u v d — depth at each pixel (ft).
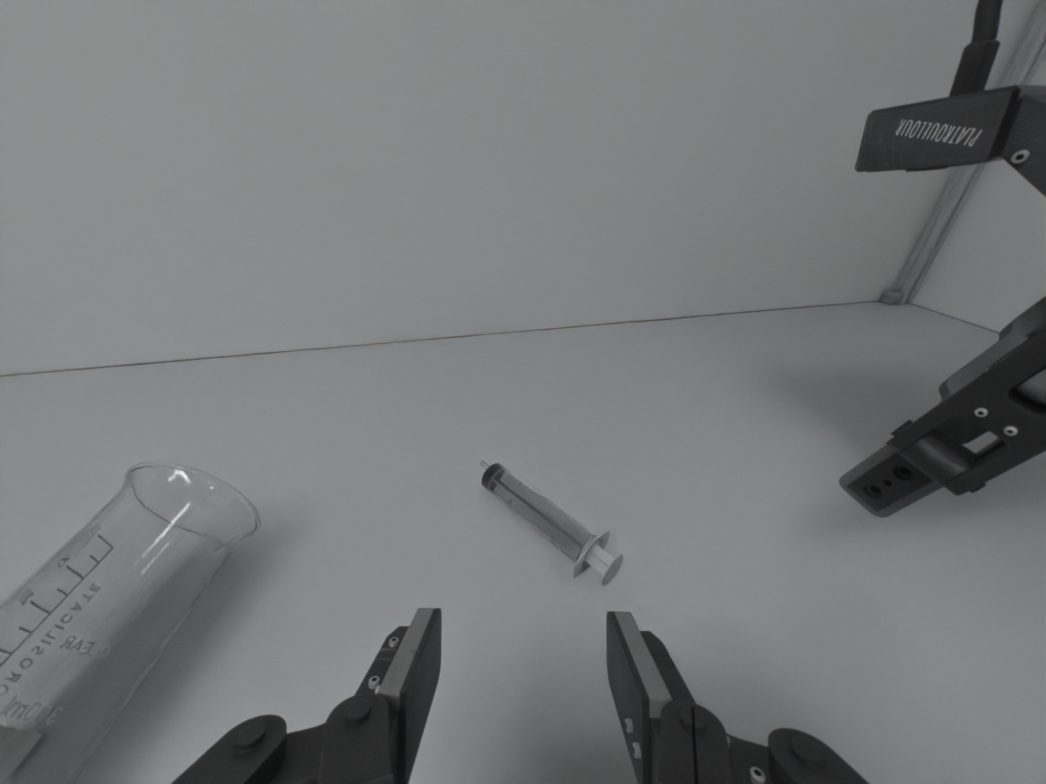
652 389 1.352
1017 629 0.682
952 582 0.755
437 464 1.050
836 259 1.877
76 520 0.908
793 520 0.882
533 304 1.723
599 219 1.583
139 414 1.265
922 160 0.501
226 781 0.218
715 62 1.375
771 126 1.516
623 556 0.811
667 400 1.294
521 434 1.154
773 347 1.612
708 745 0.240
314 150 1.303
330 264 1.493
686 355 1.562
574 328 1.801
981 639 0.669
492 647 0.668
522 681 0.626
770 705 0.595
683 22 1.300
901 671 0.631
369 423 1.208
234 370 1.505
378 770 0.224
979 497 0.931
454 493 0.963
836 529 0.860
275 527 0.884
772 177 1.619
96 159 1.218
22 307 1.388
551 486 0.978
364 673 0.638
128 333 1.493
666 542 0.838
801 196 1.684
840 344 1.627
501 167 1.426
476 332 1.744
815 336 1.696
